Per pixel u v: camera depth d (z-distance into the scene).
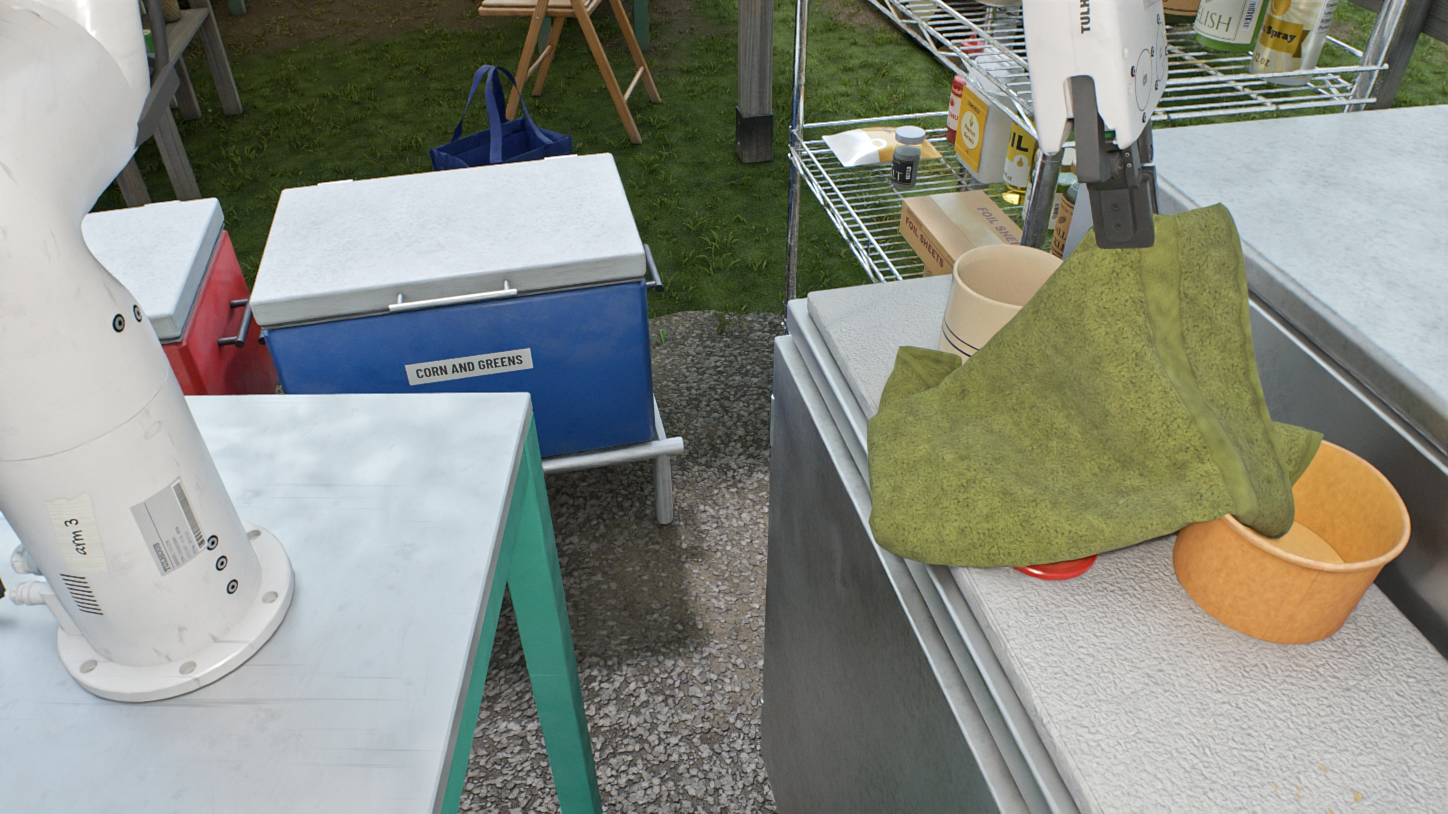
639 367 1.636
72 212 0.372
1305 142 0.816
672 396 2.182
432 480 0.612
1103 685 0.528
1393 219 0.706
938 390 0.675
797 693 1.026
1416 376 0.555
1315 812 0.466
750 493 1.935
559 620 0.794
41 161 0.352
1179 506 0.540
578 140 3.300
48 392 0.385
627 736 1.509
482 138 2.564
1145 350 0.559
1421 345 0.578
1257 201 0.728
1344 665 0.534
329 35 4.259
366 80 3.796
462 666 0.501
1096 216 0.543
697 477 1.973
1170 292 0.556
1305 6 0.971
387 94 3.671
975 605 0.583
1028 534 0.578
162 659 0.488
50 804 0.438
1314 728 0.503
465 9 4.522
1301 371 0.636
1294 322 0.641
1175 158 0.788
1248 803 0.471
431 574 0.551
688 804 1.419
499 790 1.437
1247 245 0.677
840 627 0.811
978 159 1.696
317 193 1.676
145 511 0.439
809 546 0.876
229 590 0.499
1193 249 0.545
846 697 0.825
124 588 0.453
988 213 1.508
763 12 2.851
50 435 0.394
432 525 0.581
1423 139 0.825
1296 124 0.847
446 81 3.768
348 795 0.444
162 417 0.436
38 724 0.472
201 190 3.047
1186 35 4.180
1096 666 0.538
